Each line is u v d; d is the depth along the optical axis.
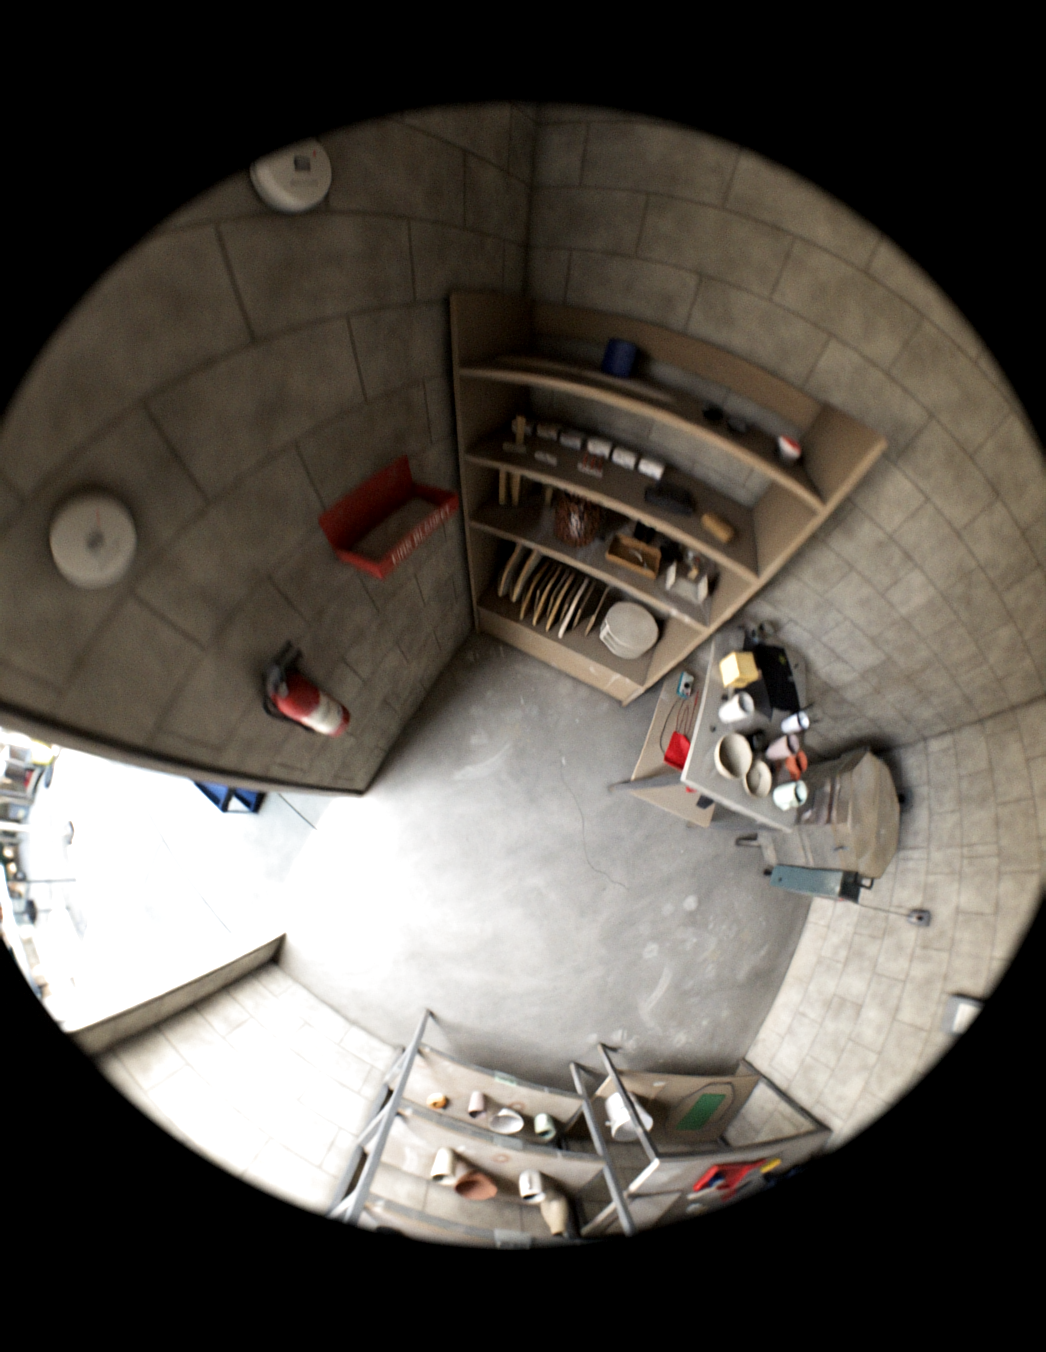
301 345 0.257
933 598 0.483
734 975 0.981
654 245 0.271
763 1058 0.572
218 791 1.064
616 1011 0.946
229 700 0.502
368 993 0.929
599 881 1.281
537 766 1.524
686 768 0.849
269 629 0.549
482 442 0.837
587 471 0.775
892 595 0.624
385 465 0.617
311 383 0.325
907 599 0.579
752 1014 0.826
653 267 0.330
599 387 0.497
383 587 0.882
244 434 0.286
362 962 1.009
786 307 0.250
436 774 1.476
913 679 0.731
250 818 1.252
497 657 1.774
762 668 1.013
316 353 0.289
